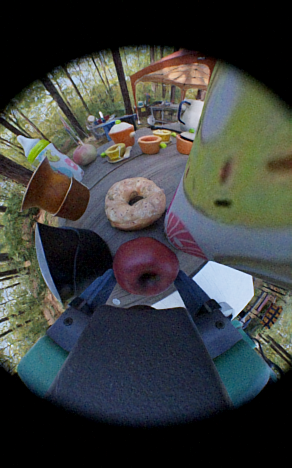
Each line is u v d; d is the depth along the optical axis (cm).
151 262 5.6
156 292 6.1
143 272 5.9
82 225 13.5
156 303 15.0
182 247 6.2
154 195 9.2
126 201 10.9
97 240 9.3
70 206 9.6
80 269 5.2
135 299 11.8
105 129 48.1
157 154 12.6
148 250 6.0
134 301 11.8
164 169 12.3
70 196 8.6
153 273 5.9
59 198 6.8
